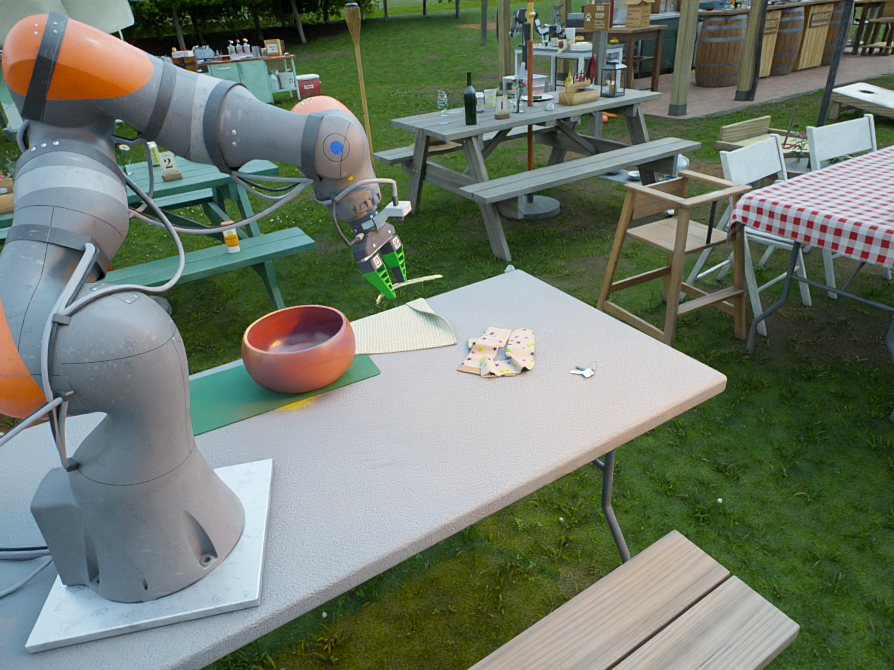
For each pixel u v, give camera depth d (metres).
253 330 1.390
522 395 1.291
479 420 1.226
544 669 1.069
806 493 1.980
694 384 1.287
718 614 1.139
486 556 1.839
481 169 3.716
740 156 2.738
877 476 2.026
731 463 2.120
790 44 9.176
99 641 0.849
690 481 2.058
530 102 4.208
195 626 0.859
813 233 2.132
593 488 2.057
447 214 4.668
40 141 0.876
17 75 0.826
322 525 1.008
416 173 4.464
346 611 1.706
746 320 2.974
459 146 4.615
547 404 1.258
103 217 0.823
